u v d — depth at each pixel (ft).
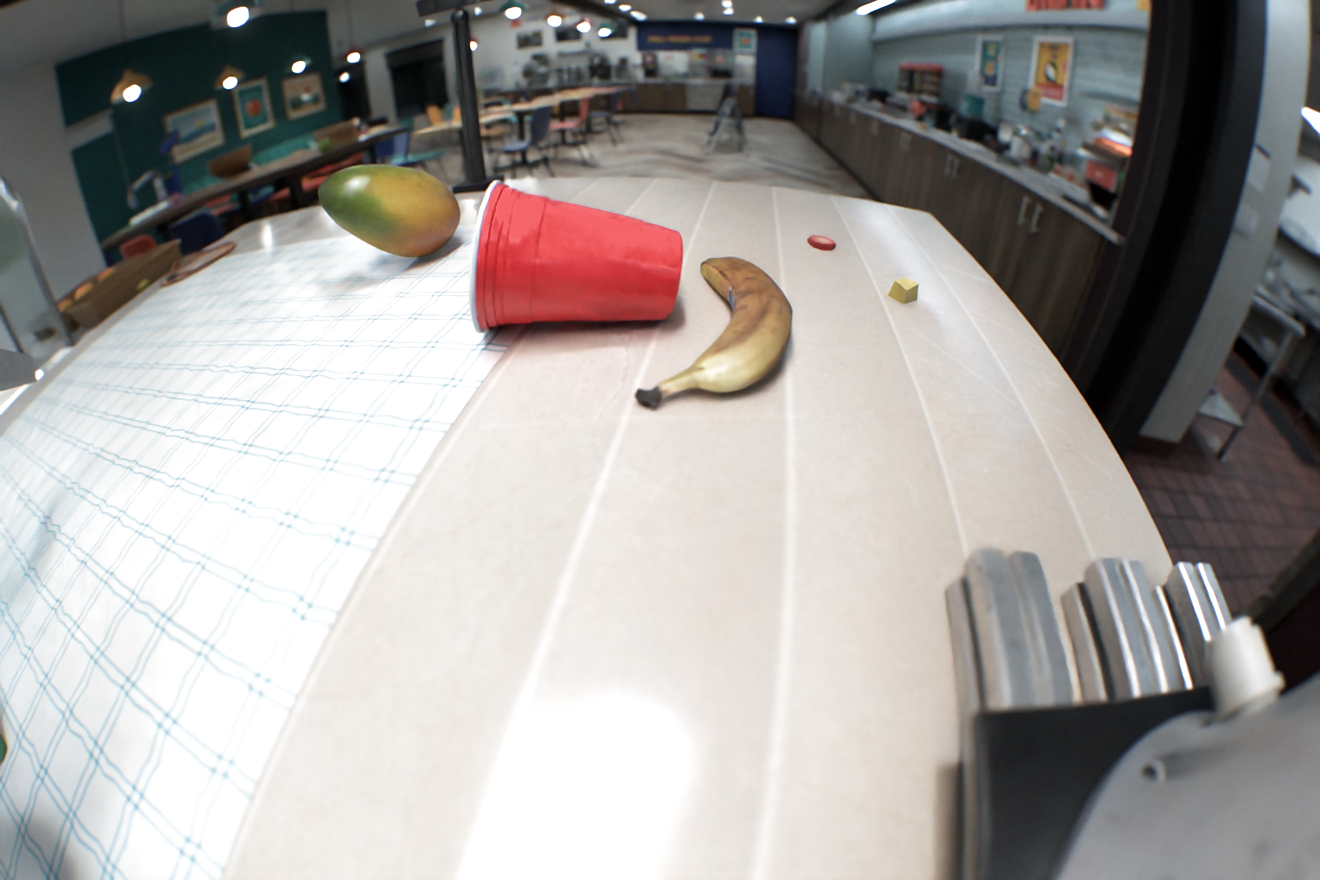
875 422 0.817
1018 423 0.814
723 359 0.824
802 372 0.926
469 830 0.382
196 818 0.320
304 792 0.384
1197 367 3.842
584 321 1.016
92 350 1.369
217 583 0.573
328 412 0.870
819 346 0.997
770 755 0.442
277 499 0.702
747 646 0.537
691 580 0.605
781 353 0.878
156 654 0.468
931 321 1.103
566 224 0.872
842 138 16.644
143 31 6.490
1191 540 3.763
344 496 0.708
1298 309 4.885
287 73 14.656
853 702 0.476
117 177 8.732
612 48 30.287
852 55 18.026
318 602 0.567
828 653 0.523
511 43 30.455
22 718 0.299
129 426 0.886
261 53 12.685
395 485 0.725
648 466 0.750
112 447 0.824
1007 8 6.572
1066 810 0.252
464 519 0.680
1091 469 0.714
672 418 0.830
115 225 9.365
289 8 12.323
